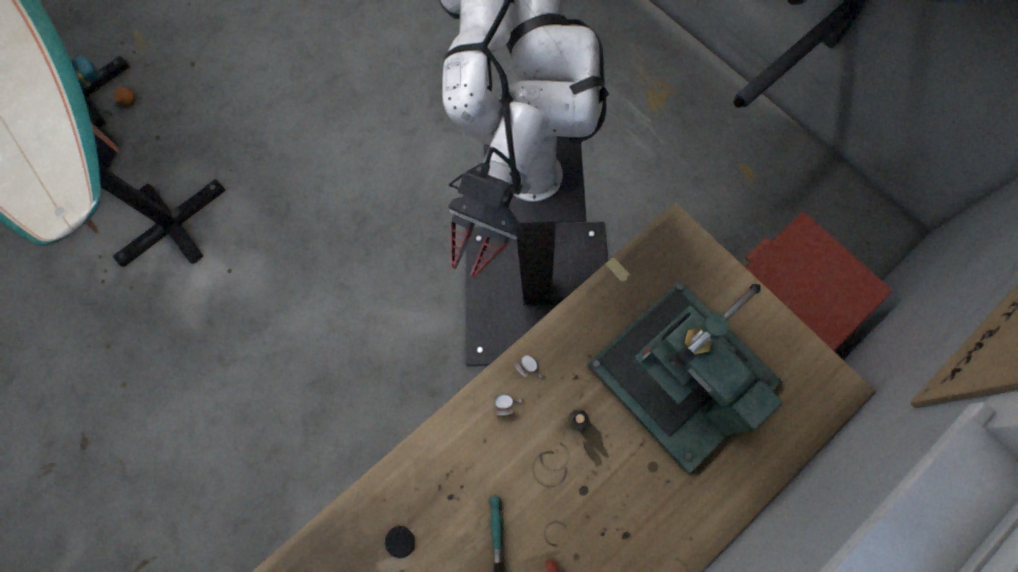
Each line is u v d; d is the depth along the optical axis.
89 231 2.393
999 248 1.343
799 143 2.372
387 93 2.526
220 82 2.582
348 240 2.330
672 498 1.161
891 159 2.155
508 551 1.145
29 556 2.024
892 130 2.067
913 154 2.063
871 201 2.284
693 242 1.318
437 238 2.316
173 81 2.596
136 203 2.145
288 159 2.451
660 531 1.144
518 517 1.163
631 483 1.173
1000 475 0.731
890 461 0.886
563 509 1.164
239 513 2.040
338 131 2.480
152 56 2.642
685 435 1.175
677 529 1.144
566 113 1.051
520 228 0.974
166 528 2.035
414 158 2.426
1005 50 1.593
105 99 2.584
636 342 1.229
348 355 2.192
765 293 1.276
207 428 2.133
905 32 1.789
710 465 1.176
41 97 1.571
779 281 1.655
